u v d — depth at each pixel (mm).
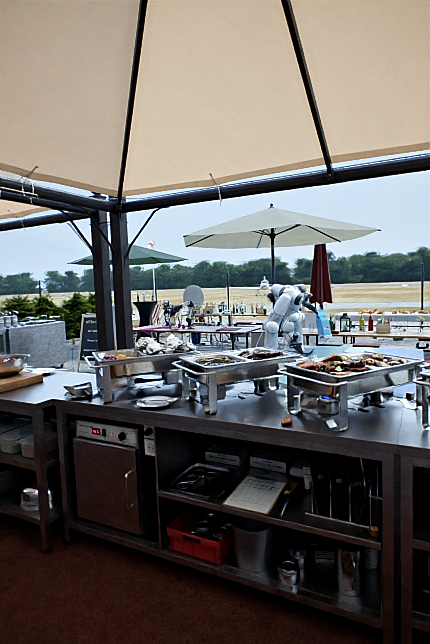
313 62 1730
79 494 2376
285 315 3675
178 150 2308
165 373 2490
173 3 1615
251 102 1944
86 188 2566
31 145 2004
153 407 2092
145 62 1876
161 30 1724
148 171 2530
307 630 1767
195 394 2325
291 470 2163
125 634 1781
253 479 2152
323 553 2008
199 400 2089
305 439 1688
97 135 2178
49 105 1847
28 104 1790
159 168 2480
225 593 1996
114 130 2220
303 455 2435
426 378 1661
